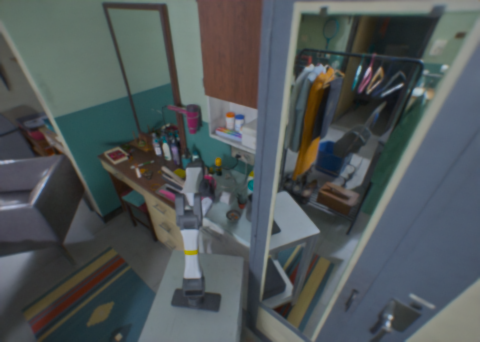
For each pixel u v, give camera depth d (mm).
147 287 1871
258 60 950
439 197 482
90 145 2002
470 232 482
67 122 1803
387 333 694
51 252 2143
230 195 1356
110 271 1982
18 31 1436
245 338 1589
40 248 1821
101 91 1913
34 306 1773
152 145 2202
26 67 1517
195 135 1792
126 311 1729
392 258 618
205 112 1598
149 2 1436
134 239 2247
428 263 567
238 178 1597
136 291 1845
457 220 485
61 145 2263
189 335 868
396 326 725
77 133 1887
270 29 530
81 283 1903
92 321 1681
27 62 1512
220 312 930
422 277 595
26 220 1642
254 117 1350
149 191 1685
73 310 1742
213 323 899
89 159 2039
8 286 1905
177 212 827
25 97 3211
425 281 595
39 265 2043
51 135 2427
